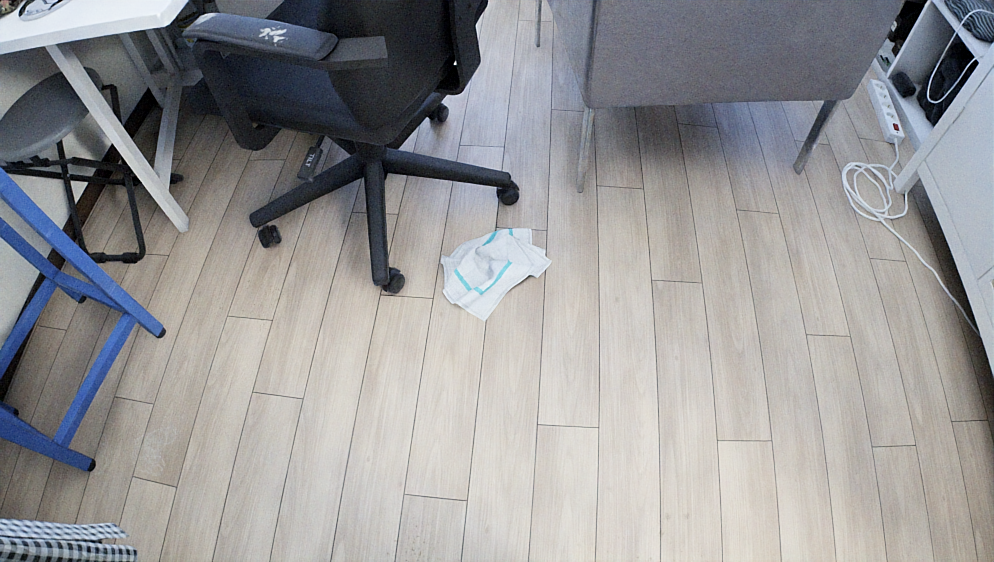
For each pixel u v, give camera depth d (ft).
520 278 4.015
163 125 4.400
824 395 3.518
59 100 3.330
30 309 3.560
